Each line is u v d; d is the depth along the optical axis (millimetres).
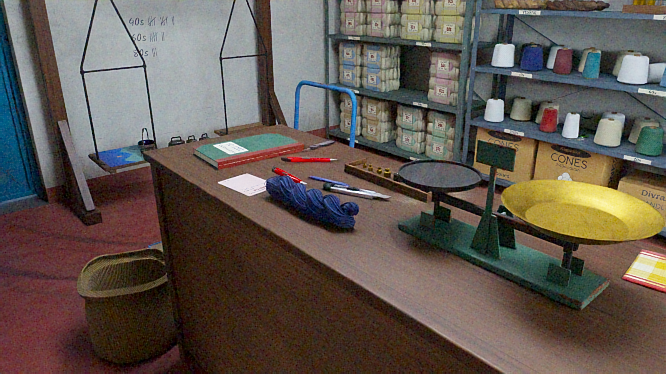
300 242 1050
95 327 1905
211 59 4031
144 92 3747
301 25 4514
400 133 4353
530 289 876
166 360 1991
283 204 1241
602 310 814
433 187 972
